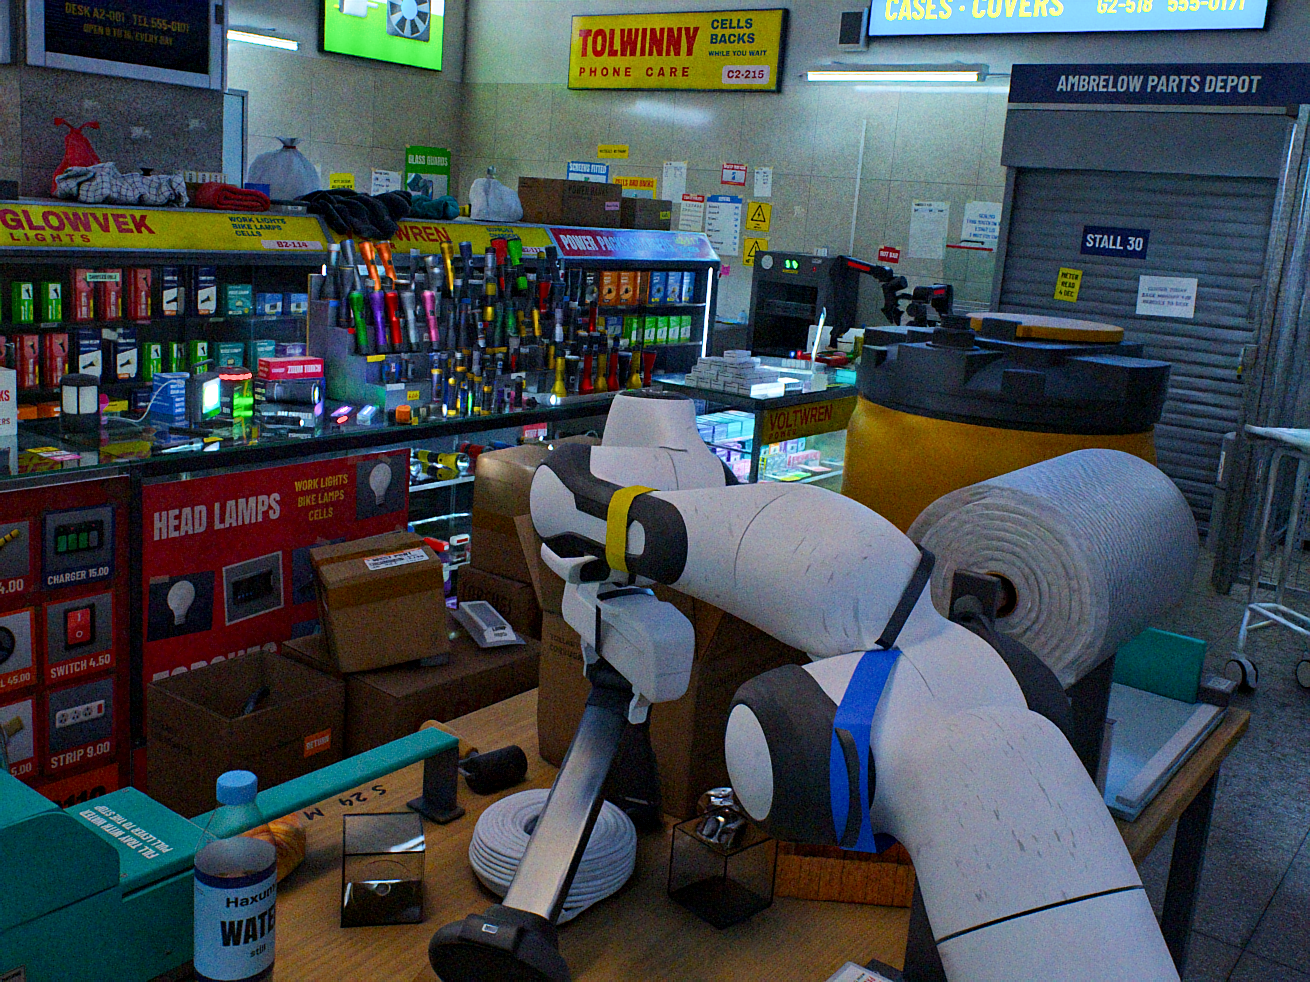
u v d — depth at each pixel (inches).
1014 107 279.17
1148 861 126.24
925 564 31.27
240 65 348.60
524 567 122.97
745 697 29.55
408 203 203.94
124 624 103.11
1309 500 275.91
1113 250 276.19
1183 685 74.79
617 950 46.90
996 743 25.79
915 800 26.51
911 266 326.30
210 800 99.31
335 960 45.01
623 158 378.48
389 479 124.11
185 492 106.00
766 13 341.12
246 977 39.39
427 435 126.77
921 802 26.28
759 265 332.14
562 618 60.13
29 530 95.24
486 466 124.11
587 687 59.62
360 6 374.11
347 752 108.41
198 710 98.90
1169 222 268.61
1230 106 252.87
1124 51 288.91
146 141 184.82
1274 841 132.55
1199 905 118.59
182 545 106.68
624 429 45.74
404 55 390.45
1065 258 282.73
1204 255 265.11
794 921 49.71
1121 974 23.47
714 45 352.14
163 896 41.63
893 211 327.65
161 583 105.71
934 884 25.64
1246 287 260.58
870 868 50.99
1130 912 24.26
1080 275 280.74
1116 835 25.42
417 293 142.56
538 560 59.74
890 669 29.27
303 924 47.03
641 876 52.17
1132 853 57.33
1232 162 253.77
